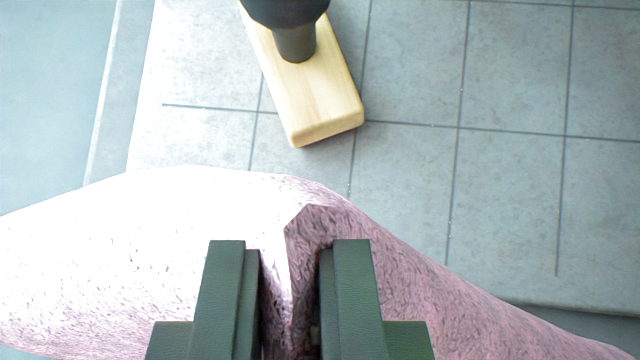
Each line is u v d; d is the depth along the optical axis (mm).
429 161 386
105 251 212
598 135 380
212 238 172
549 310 377
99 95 465
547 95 387
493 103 389
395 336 141
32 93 470
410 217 382
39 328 250
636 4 392
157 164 401
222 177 184
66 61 472
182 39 415
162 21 418
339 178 390
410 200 383
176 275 190
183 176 195
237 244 151
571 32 392
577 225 372
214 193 178
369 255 146
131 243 201
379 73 399
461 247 376
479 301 211
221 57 410
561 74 388
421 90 394
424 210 382
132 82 426
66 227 229
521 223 375
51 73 472
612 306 363
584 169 377
